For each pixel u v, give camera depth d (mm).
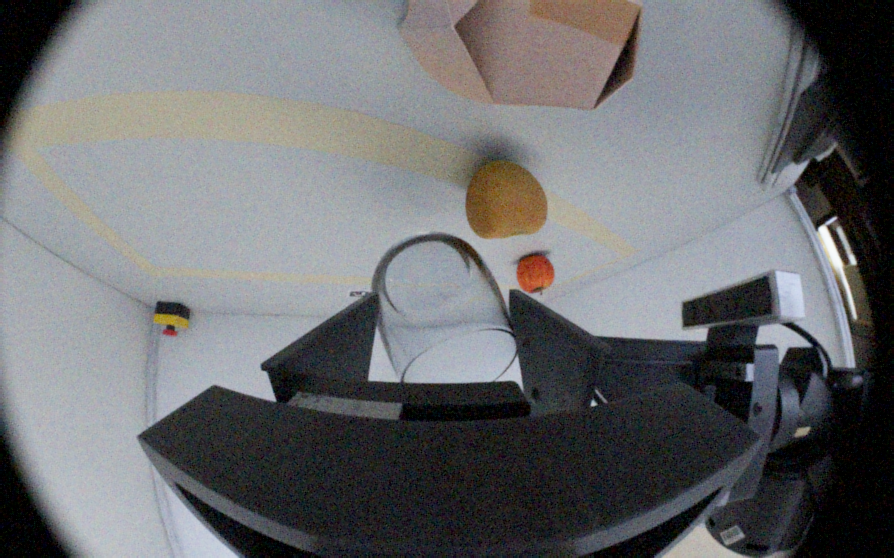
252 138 113
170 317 338
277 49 68
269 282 344
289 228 219
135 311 290
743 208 235
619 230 319
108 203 92
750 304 51
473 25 57
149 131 70
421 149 156
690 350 66
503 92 79
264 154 128
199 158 109
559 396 56
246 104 90
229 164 125
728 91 62
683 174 173
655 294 503
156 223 144
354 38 75
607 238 346
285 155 135
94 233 106
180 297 335
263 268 293
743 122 79
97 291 178
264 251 251
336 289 424
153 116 64
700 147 129
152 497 181
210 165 118
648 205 244
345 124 124
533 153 166
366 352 95
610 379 81
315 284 384
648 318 518
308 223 219
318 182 169
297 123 114
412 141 147
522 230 160
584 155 165
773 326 190
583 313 732
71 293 117
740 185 169
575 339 51
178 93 63
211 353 435
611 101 110
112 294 219
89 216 87
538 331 75
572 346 52
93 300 167
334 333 67
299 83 90
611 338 84
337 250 284
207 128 92
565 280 598
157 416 295
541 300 851
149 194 112
